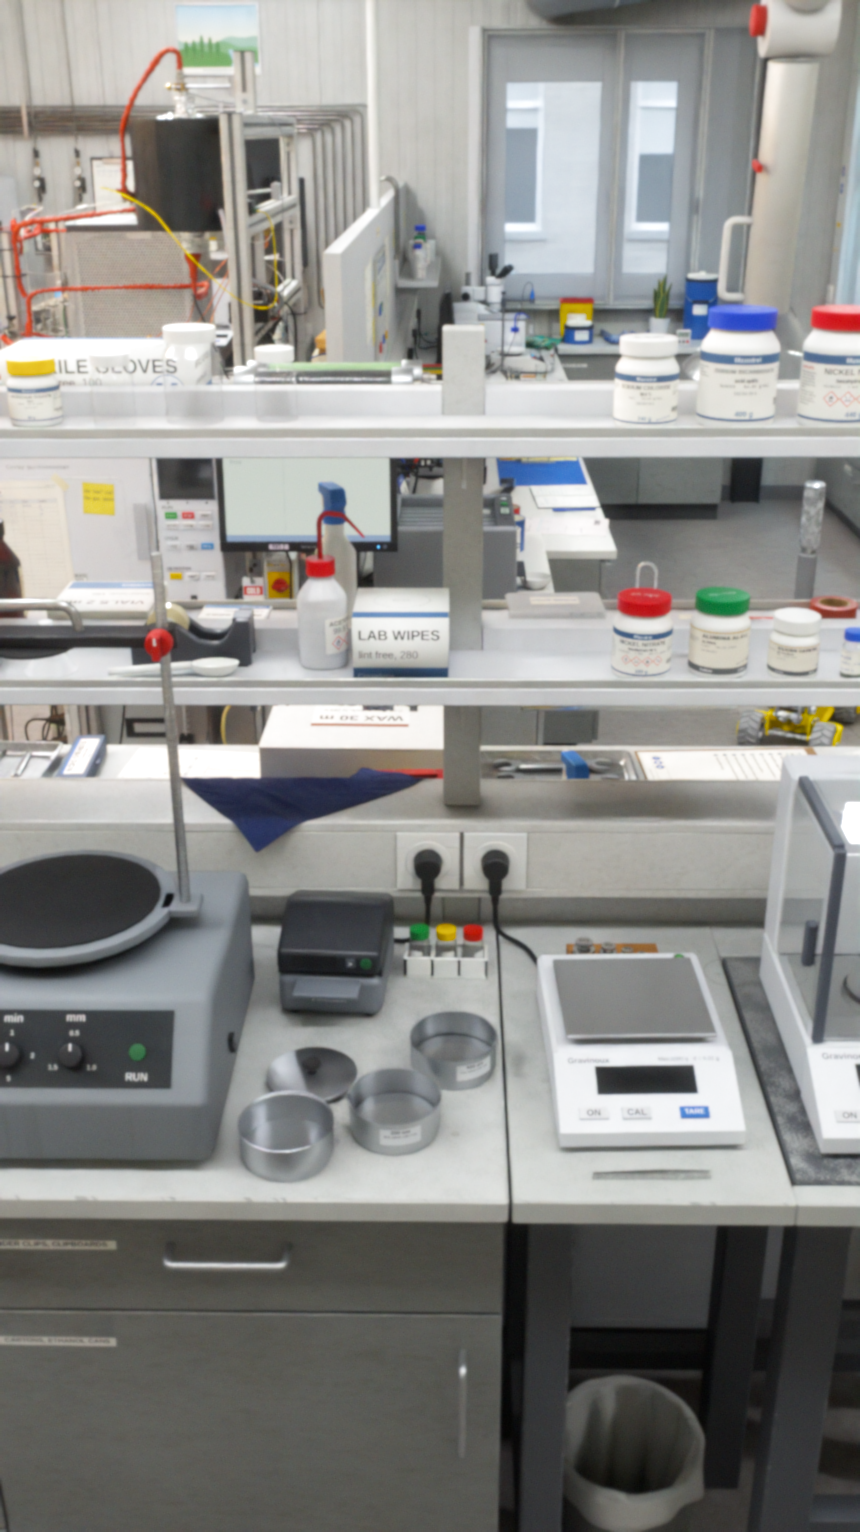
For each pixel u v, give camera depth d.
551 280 7.499
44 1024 1.514
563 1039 1.630
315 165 7.372
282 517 3.352
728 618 1.720
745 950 1.936
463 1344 1.609
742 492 7.946
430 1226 1.541
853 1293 2.336
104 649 1.865
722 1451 2.173
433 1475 1.694
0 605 1.495
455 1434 1.666
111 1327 1.609
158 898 1.639
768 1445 1.725
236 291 3.250
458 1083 1.651
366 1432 1.667
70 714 3.803
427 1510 1.718
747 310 1.603
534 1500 1.722
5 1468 1.703
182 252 3.815
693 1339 2.247
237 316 3.272
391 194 5.976
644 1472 2.062
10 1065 1.491
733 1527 2.147
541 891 1.937
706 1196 1.493
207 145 3.296
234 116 3.103
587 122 7.190
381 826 1.902
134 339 1.850
